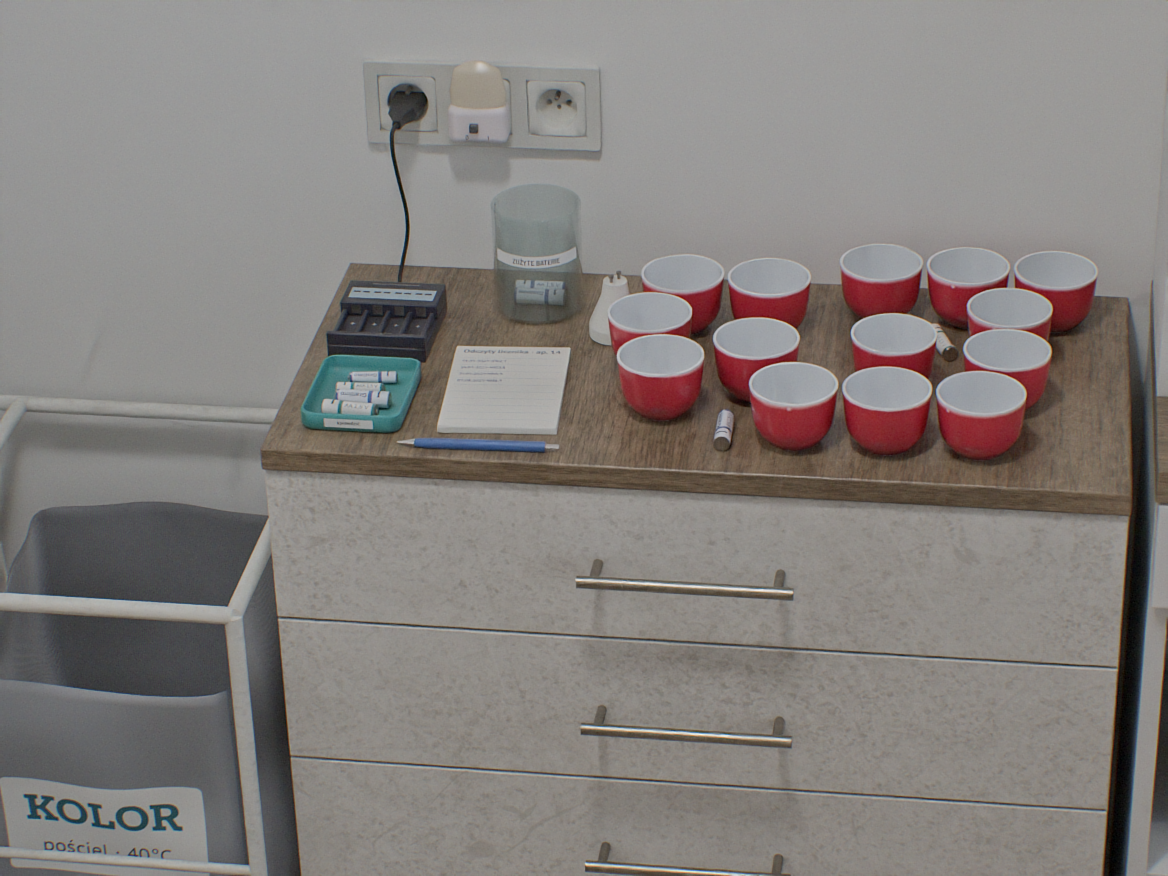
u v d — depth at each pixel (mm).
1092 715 2608
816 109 2760
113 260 2945
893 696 2629
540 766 2721
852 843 2712
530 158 2826
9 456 3076
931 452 2560
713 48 2745
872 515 2543
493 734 2712
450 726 2714
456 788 2747
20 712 2777
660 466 2551
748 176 2802
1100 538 2521
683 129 2789
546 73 2772
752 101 2765
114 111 2866
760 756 2681
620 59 2764
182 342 2979
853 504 2540
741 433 2597
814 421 2536
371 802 2769
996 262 2764
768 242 2832
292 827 2994
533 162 2828
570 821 2747
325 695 2718
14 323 2997
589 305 2815
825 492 2534
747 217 2823
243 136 2859
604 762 2709
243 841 2826
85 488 3081
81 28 2828
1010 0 2681
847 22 2714
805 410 2527
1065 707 2608
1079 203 2767
